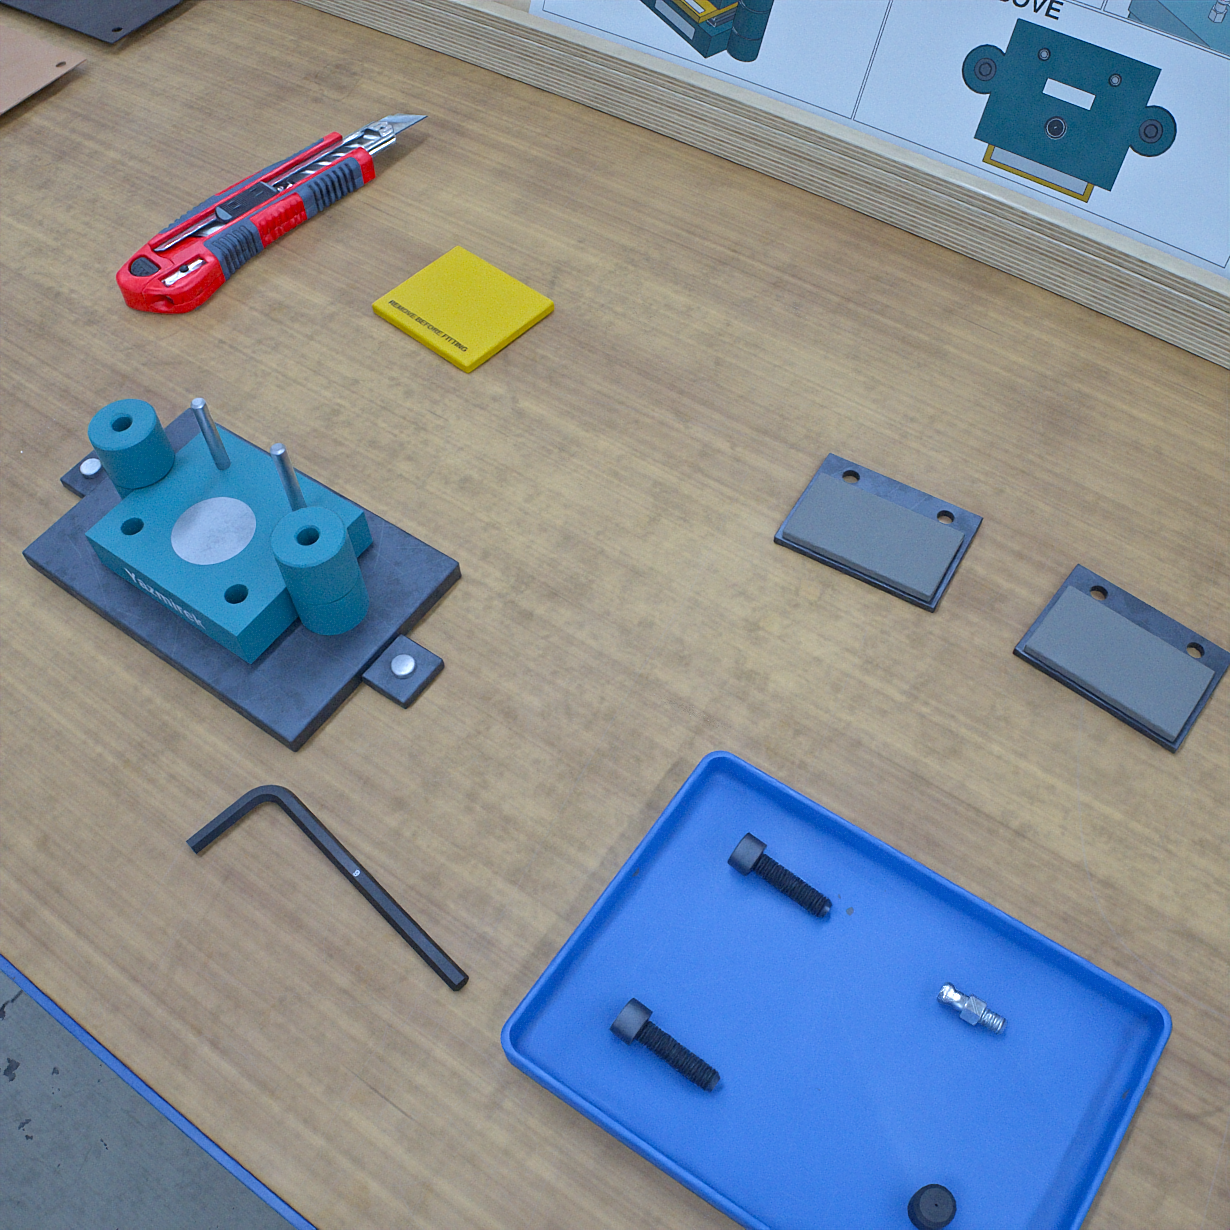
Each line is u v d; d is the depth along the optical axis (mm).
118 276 580
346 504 481
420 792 443
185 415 537
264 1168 371
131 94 704
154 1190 1192
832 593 490
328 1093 384
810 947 406
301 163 632
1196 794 437
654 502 517
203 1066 389
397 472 529
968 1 561
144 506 482
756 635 479
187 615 466
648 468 528
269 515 478
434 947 405
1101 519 510
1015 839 429
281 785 446
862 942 406
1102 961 403
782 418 544
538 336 575
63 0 756
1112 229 566
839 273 598
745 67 630
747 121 624
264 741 456
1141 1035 385
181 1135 1223
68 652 480
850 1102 377
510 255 609
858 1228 356
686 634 480
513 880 424
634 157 654
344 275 603
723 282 595
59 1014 400
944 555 489
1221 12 507
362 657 464
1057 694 462
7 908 419
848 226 619
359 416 548
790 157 624
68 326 588
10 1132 1222
